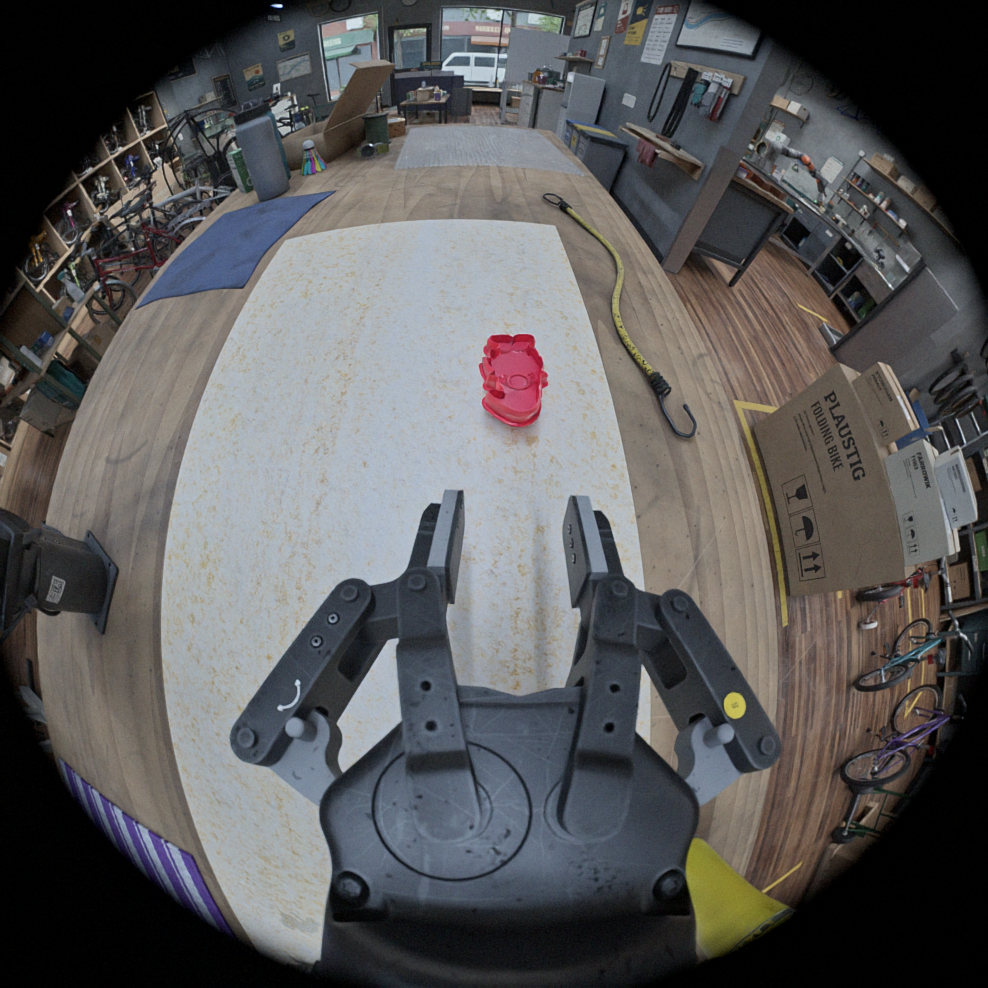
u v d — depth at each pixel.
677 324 0.313
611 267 0.338
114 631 0.147
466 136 0.553
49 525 0.156
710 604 0.211
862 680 0.868
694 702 0.063
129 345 0.254
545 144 0.564
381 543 0.208
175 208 1.749
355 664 0.082
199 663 0.159
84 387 0.892
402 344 0.264
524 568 0.211
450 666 0.062
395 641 0.188
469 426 0.242
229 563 0.190
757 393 1.462
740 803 0.146
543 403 0.254
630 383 0.272
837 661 0.962
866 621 1.013
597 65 1.436
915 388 1.136
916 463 0.492
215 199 1.600
